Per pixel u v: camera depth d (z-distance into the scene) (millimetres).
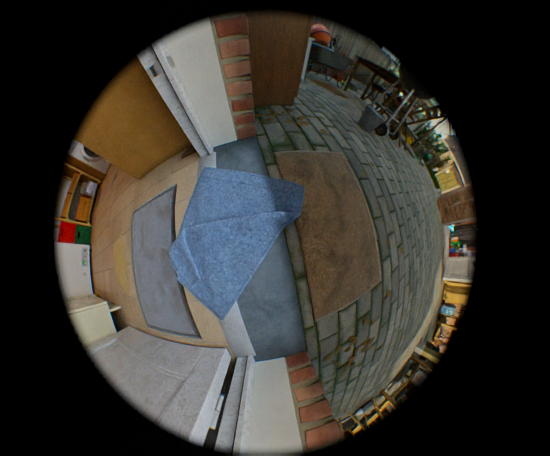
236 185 358
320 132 429
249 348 275
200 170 369
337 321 295
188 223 337
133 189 371
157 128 211
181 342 264
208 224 313
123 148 158
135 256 308
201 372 144
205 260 315
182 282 303
